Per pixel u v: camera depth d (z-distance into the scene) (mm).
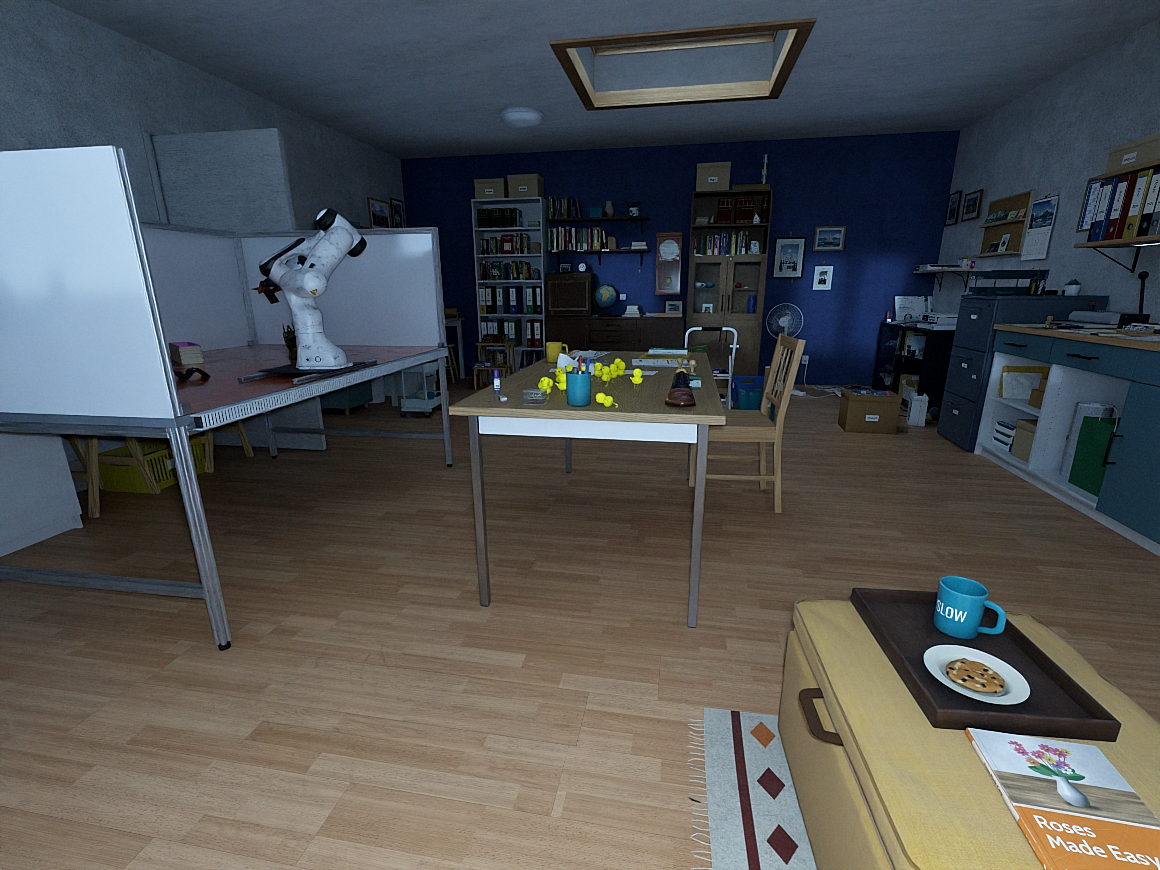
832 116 4859
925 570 2180
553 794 1227
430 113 4708
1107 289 3369
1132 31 3259
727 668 1628
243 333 3404
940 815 711
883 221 5645
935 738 830
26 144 2782
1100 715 839
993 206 4653
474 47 3421
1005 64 3735
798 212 5764
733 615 1890
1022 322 3450
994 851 666
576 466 3472
